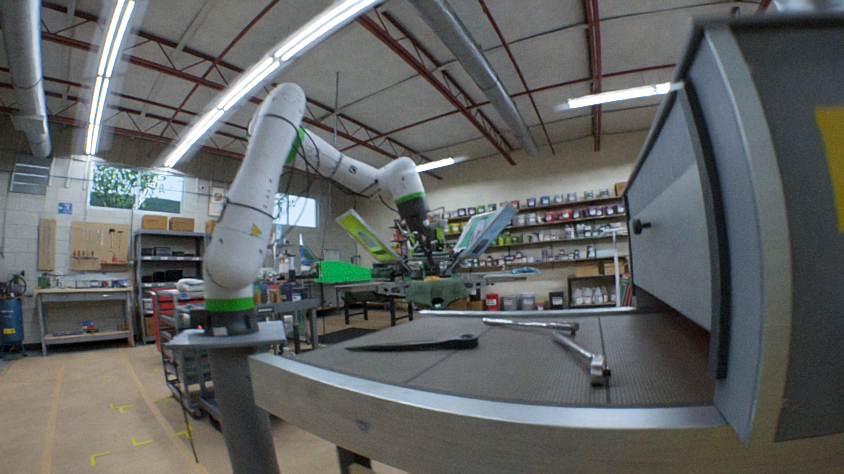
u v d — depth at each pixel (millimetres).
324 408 434
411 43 2961
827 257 101
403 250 7353
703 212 232
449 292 2474
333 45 2824
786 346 115
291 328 4023
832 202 98
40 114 1711
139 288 3574
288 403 487
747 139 137
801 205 116
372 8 2391
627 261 4825
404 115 4610
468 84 3815
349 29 2596
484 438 295
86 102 2537
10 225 2142
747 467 139
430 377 472
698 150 212
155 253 3952
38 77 1316
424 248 955
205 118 3264
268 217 621
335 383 427
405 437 351
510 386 401
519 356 535
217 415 1462
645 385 311
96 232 3308
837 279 95
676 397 256
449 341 639
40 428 949
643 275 594
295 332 3002
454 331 814
